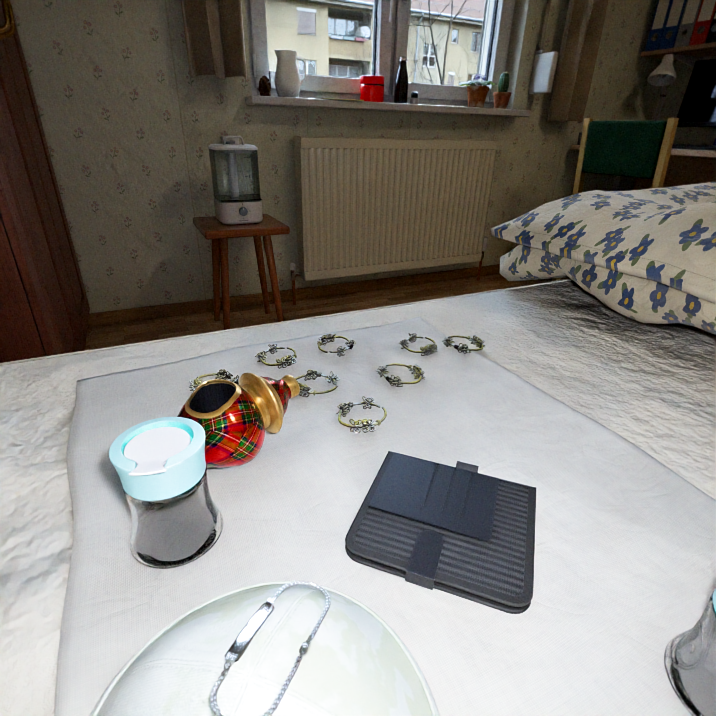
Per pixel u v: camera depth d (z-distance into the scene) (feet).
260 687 0.586
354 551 0.974
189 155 6.106
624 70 8.623
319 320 2.284
